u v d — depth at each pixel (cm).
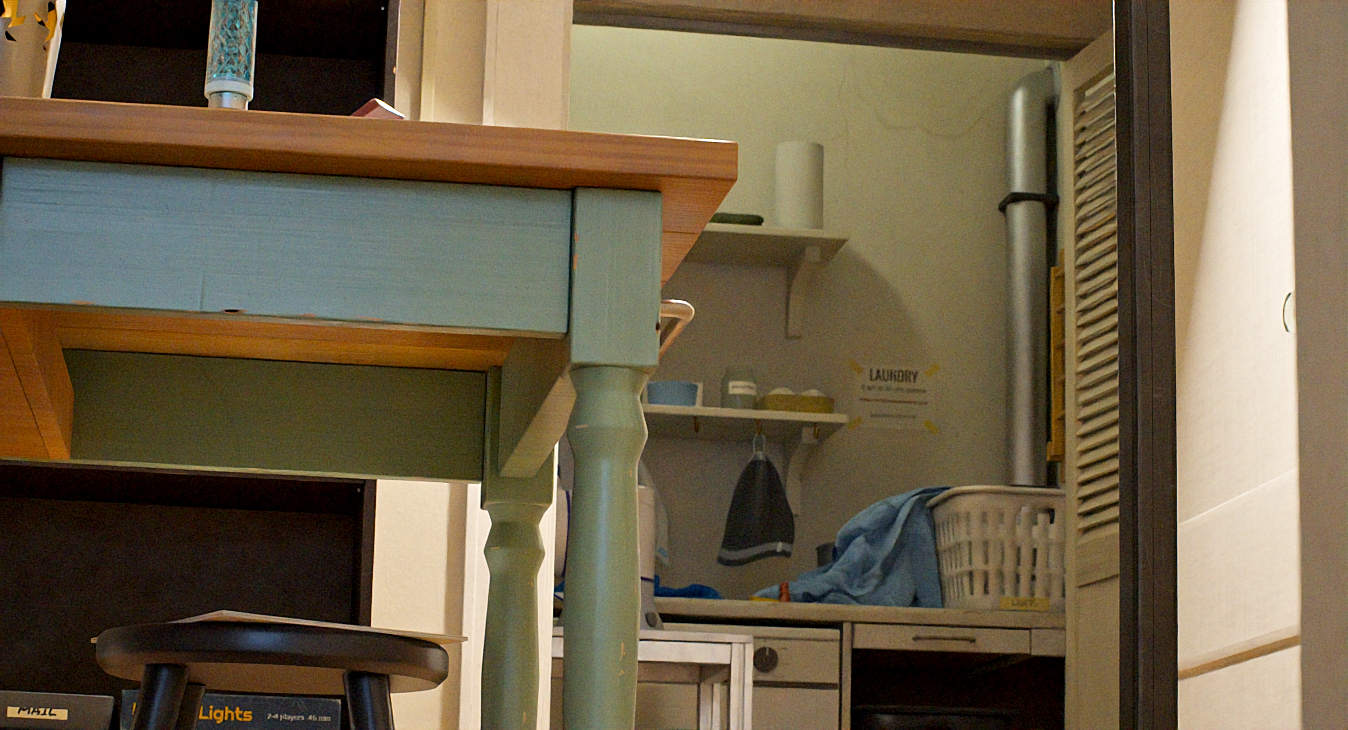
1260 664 350.6
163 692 219.6
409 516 389.6
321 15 377.3
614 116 662.2
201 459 245.3
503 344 239.4
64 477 358.4
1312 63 91.9
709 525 646.2
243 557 380.4
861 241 665.3
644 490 512.9
